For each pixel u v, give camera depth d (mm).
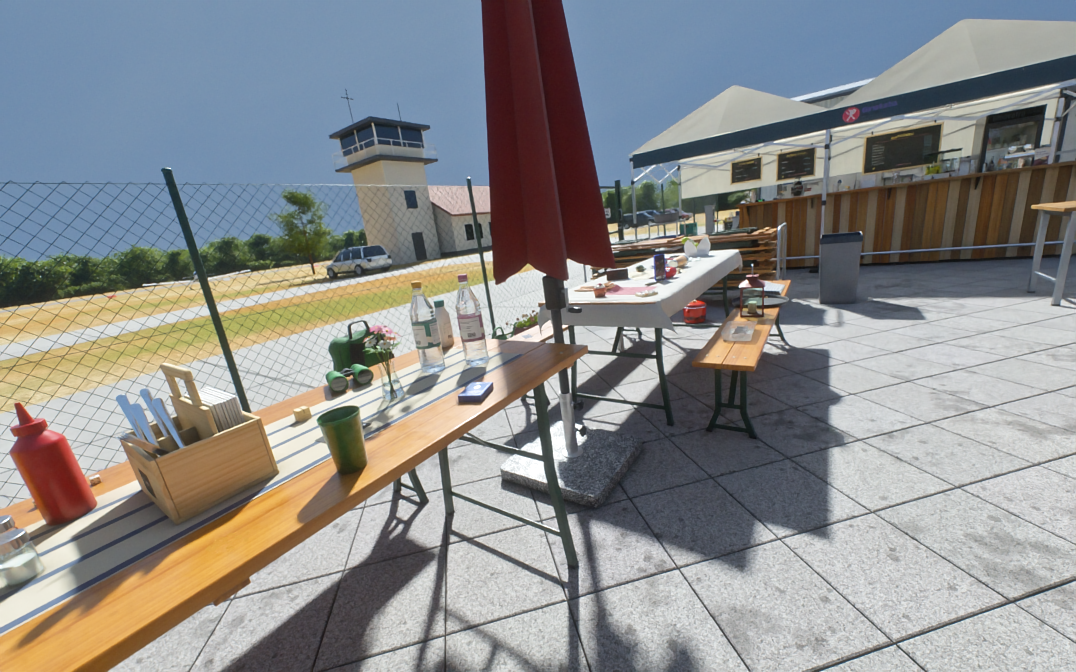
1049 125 6416
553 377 3341
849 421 2145
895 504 1558
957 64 5082
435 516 1841
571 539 1454
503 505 1852
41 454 727
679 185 9651
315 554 1705
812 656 1084
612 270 2811
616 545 1539
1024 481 1582
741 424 2256
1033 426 1903
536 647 1204
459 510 1858
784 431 2134
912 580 1253
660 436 2245
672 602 1286
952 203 5440
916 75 5304
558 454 2081
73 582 601
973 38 5274
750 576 1339
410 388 1223
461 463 2247
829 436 2038
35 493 733
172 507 698
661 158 7001
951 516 1466
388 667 1204
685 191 9690
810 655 1087
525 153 1583
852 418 2169
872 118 5389
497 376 1233
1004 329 3074
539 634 1241
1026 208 5091
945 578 1245
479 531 1709
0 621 546
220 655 1313
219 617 1459
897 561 1322
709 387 2769
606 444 2114
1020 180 5053
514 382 1165
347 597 1469
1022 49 4771
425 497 1945
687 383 2880
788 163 8320
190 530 687
